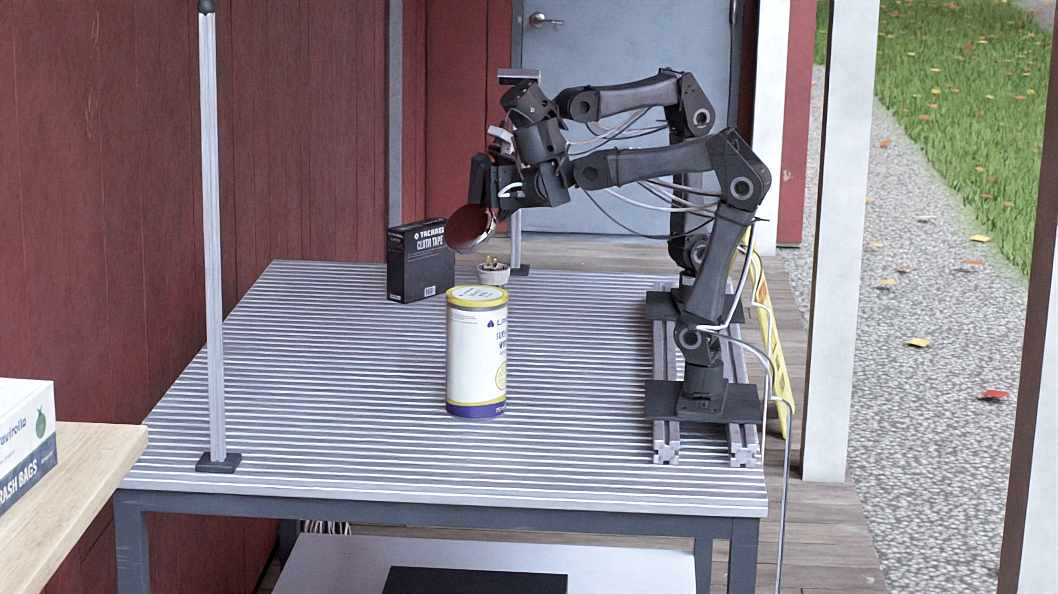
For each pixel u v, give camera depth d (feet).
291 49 14.876
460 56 25.052
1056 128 7.438
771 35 24.229
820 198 16.179
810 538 15.499
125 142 9.980
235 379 10.267
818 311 16.347
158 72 10.638
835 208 16.074
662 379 10.033
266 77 13.877
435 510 8.833
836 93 15.787
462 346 9.586
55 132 8.703
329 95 16.929
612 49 24.924
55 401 8.863
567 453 9.242
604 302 12.040
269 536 14.684
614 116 25.184
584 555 13.191
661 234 25.621
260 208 13.847
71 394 9.141
